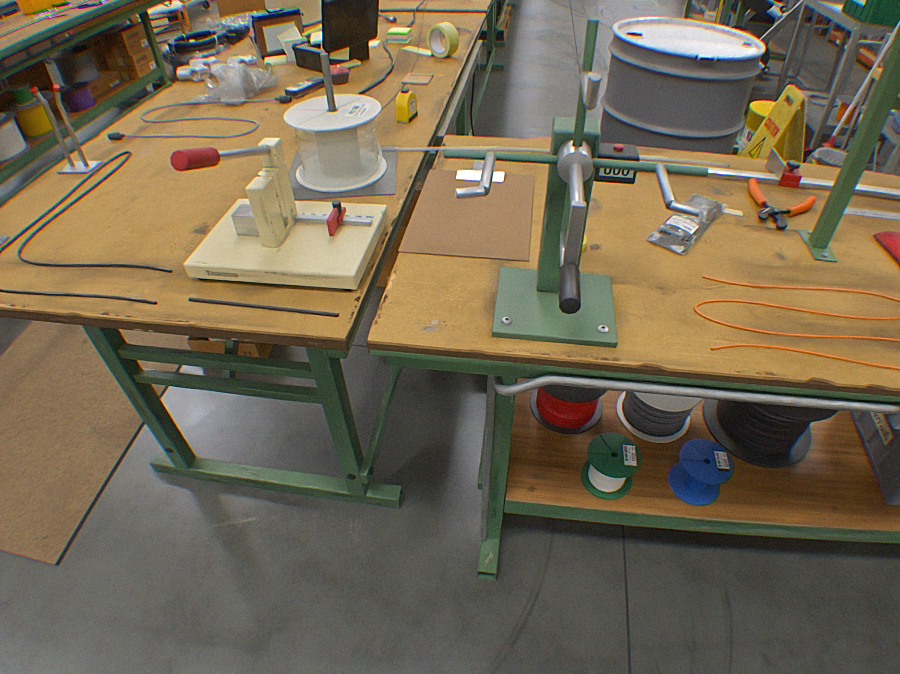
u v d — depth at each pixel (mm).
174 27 6116
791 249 936
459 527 1490
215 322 811
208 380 1270
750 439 1316
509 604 1332
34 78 3045
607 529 1474
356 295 851
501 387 817
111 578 1370
